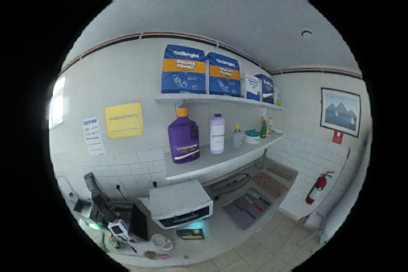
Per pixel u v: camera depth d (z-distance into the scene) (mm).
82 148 207
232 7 180
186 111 434
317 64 352
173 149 424
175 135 410
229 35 480
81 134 200
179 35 421
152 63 414
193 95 329
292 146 903
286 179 736
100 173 313
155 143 545
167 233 299
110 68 260
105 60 207
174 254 150
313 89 536
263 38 423
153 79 451
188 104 601
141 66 384
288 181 696
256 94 538
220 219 458
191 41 479
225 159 505
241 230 344
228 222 427
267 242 421
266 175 864
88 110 228
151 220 363
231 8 189
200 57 328
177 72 299
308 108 657
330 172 315
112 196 362
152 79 448
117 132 394
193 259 137
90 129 259
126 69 335
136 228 187
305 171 692
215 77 381
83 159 206
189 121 468
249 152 577
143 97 449
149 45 353
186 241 268
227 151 604
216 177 871
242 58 729
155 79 457
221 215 493
